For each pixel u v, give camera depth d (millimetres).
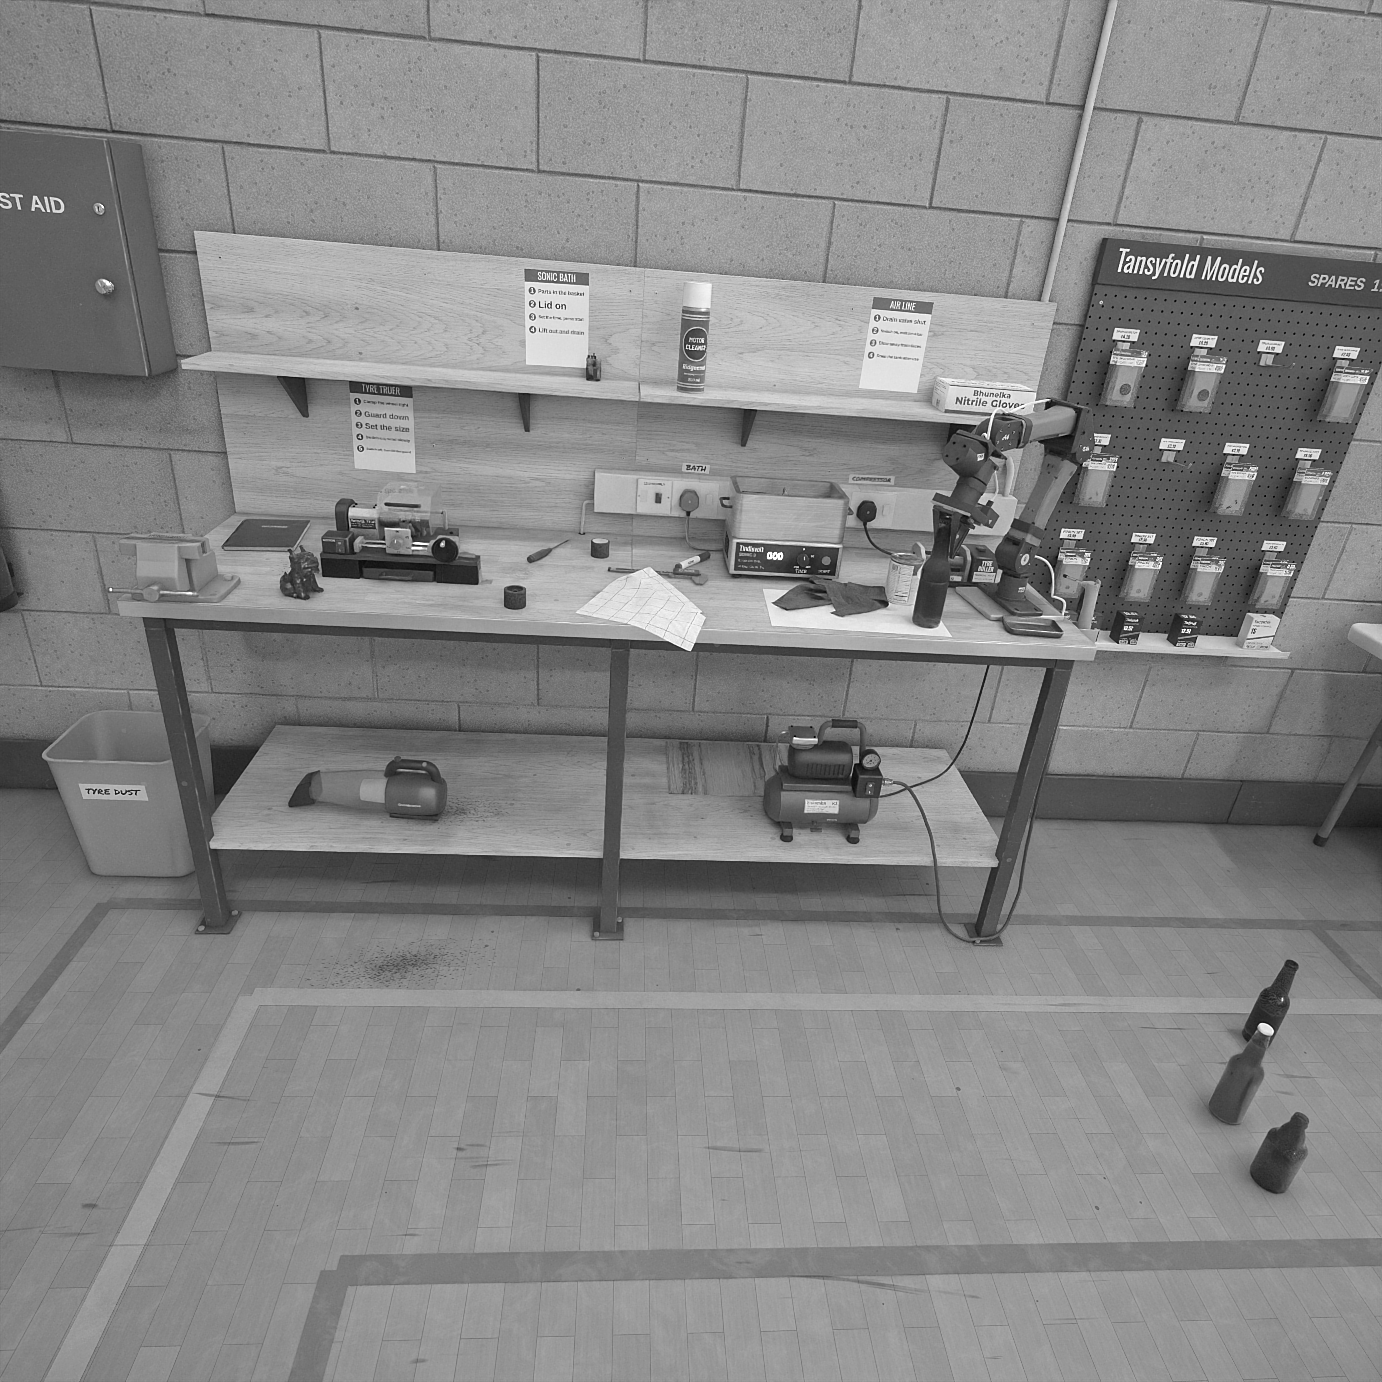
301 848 2123
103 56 1894
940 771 2645
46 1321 1420
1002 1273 1605
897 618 2017
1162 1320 1555
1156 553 2488
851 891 2516
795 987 2177
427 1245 1570
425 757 2494
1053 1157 1821
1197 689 2760
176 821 2269
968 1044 2063
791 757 2225
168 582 1722
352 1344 1425
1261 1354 1518
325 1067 1874
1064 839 2824
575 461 2310
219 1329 1429
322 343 2148
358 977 2097
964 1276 1595
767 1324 1499
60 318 1971
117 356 2012
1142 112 2063
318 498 2310
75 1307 1441
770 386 2258
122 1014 1952
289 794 2291
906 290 2185
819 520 2110
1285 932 2506
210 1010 1980
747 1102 1879
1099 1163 1817
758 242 2131
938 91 2019
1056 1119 1902
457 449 2278
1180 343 2270
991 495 2395
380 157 2009
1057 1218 1705
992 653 1955
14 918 2177
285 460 2263
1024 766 2155
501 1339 1448
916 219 2130
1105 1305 1570
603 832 2252
